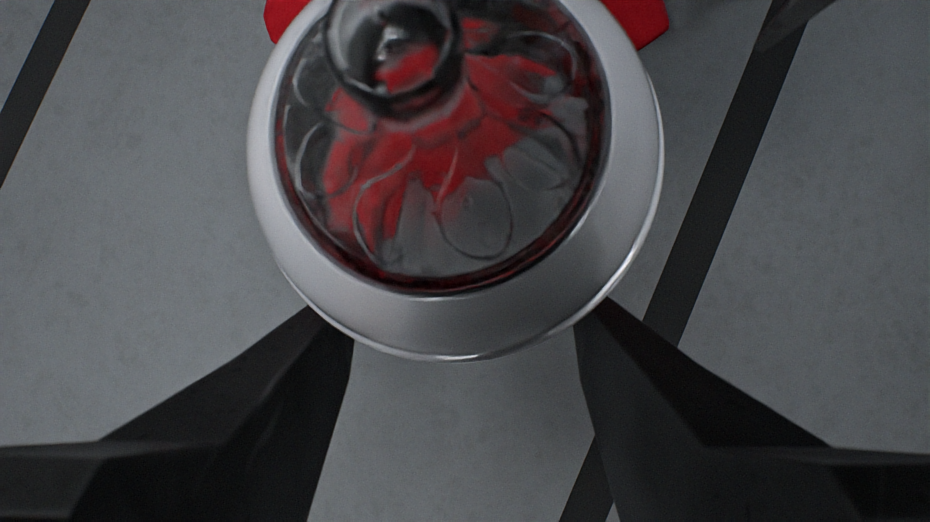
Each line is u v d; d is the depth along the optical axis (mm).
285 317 260
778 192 250
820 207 248
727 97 254
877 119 249
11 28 282
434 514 249
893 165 247
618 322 104
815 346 243
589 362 113
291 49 87
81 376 265
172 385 262
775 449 68
